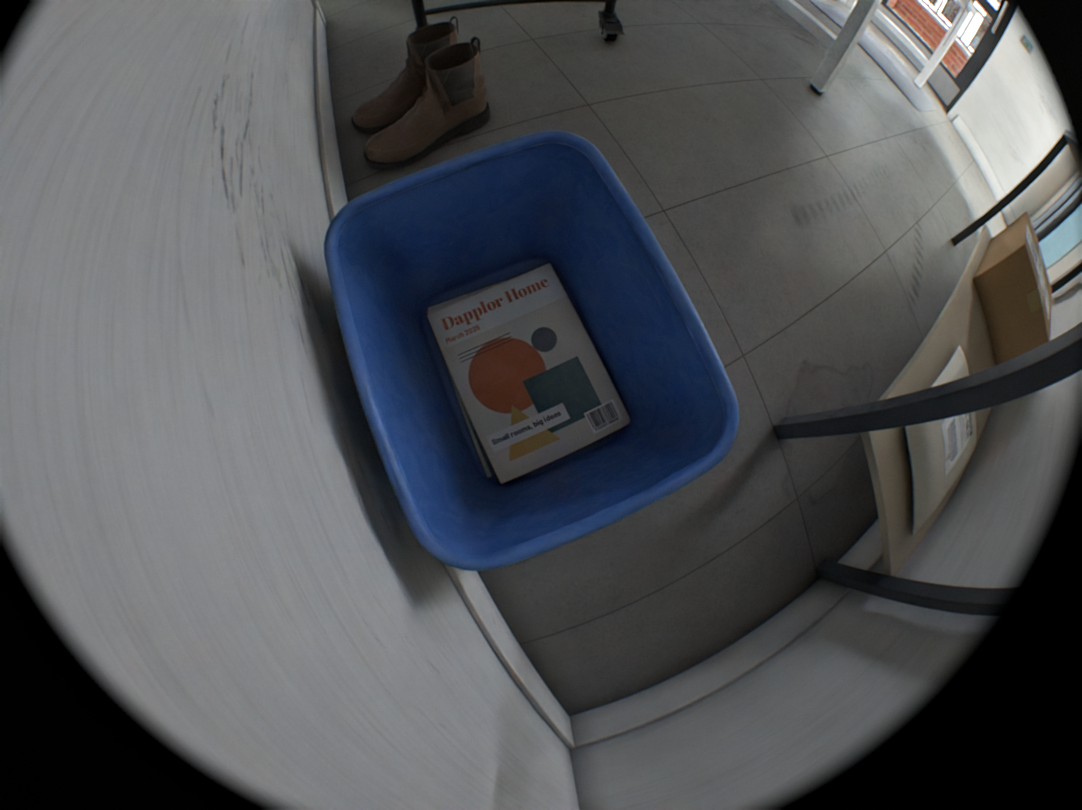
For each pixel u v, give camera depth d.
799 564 0.451
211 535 0.116
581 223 0.505
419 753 0.102
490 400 0.558
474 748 0.147
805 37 0.998
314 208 0.509
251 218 0.298
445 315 0.601
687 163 0.723
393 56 0.857
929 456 0.284
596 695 0.386
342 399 0.378
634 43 0.869
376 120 0.727
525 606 0.463
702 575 0.468
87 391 0.074
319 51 0.774
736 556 0.475
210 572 0.099
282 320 0.308
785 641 0.323
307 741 0.055
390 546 0.308
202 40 0.212
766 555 0.468
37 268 0.052
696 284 0.635
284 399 0.260
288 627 0.121
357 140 0.752
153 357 0.129
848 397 0.555
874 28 1.277
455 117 0.690
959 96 0.868
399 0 0.986
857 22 0.532
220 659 0.063
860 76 0.947
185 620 0.063
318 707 0.086
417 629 0.247
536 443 0.537
